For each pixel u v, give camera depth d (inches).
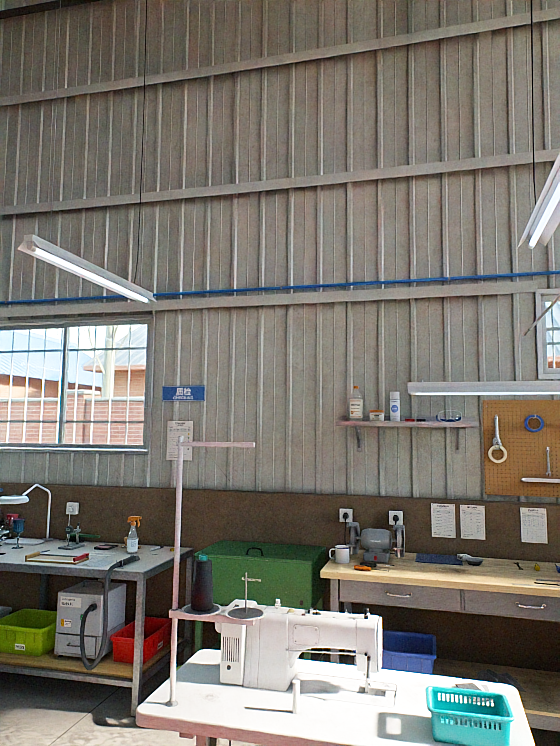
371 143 168.16
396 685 80.08
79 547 162.26
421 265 160.79
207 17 186.34
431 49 166.58
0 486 181.16
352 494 158.82
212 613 72.40
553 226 99.34
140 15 192.83
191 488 171.04
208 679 81.28
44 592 171.53
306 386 165.46
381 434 158.16
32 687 146.69
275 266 171.57
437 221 160.96
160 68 188.19
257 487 165.42
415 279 158.42
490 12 163.41
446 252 158.90
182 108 184.62
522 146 157.33
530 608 118.58
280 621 79.62
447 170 157.81
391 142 166.68
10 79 203.66
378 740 65.99
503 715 68.68
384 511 151.02
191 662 87.09
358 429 160.15
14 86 202.92
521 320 152.67
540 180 155.22
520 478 147.78
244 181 177.14
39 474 184.45
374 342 161.84
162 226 182.69
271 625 79.83
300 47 177.04
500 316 154.10
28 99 195.96
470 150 160.74
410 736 66.96
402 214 163.66
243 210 176.21
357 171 164.24
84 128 193.22
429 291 155.59
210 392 172.72
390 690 78.72
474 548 144.62
